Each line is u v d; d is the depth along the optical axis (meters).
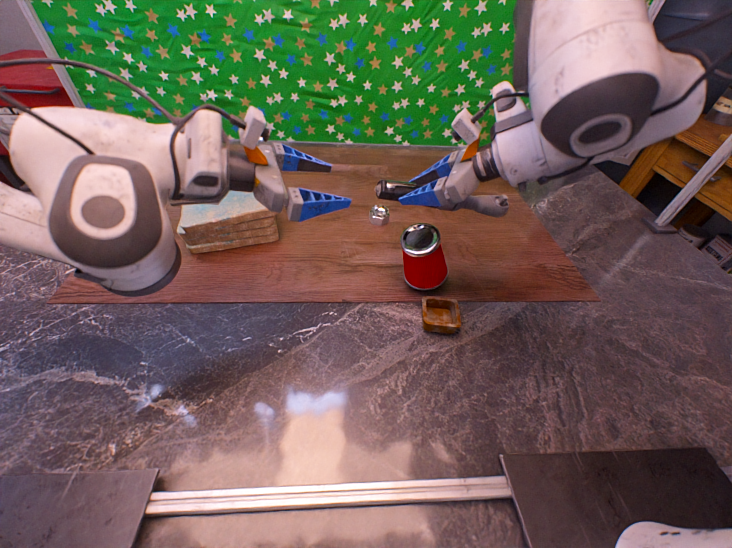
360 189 0.916
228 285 0.627
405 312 0.606
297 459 0.420
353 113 1.070
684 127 0.312
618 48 0.249
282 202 0.376
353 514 0.381
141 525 0.364
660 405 0.500
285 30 0.903
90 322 0.553
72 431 0.430
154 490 0.388
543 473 0.400
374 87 1.017
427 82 1.015
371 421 0.459
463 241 0.767
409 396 0.489
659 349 0.576
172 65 0.949
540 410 0.484
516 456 0.413
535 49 0.297
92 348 0.518
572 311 0.630
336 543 0.362
